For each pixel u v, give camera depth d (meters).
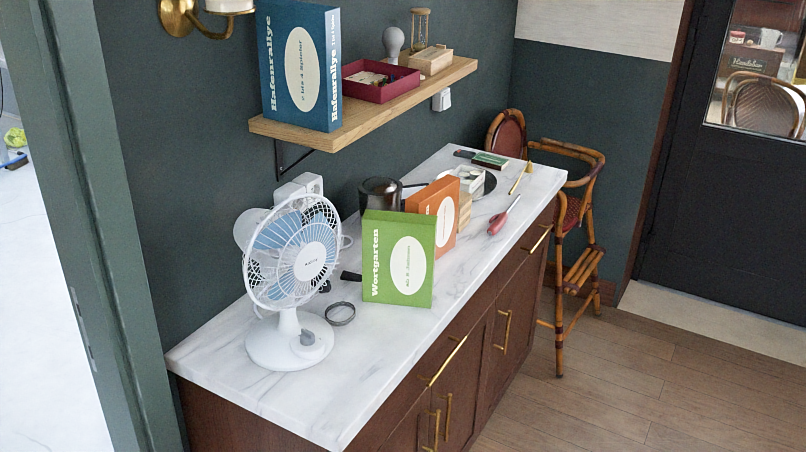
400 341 1.404
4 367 2.535
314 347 1.326
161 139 1.197
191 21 1.136
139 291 1.162
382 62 1.634
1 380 2.473
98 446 2.214
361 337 1.413
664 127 2.731
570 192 2.832
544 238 2.226
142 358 1.213
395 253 1.445
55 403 2.379
